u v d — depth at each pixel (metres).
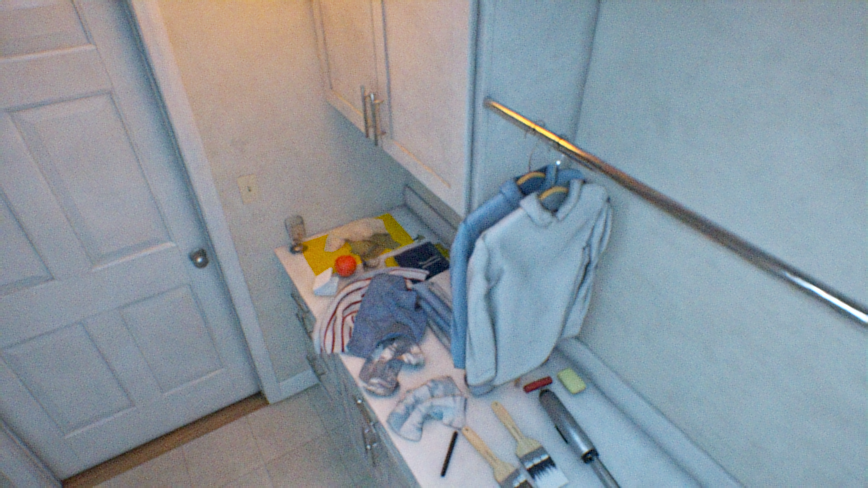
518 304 1.186
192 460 2.411
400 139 1.483
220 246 2.007
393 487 1.889
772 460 1.167
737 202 1.027
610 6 1.120
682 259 1.187
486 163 1.217
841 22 0.787
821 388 1.011
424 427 1.501
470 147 1.197
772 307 1.040
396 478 1.789
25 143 1.585
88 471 2.370
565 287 1.238
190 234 2.019
